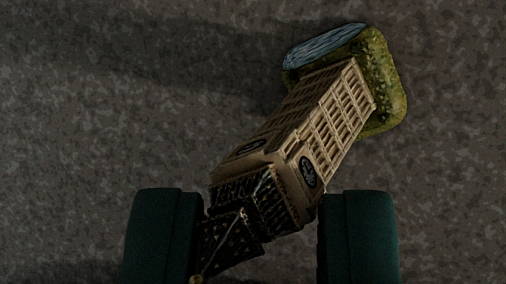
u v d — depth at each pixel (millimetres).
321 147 185
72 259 280
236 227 154
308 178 171
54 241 280
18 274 290
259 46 232
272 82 234
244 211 155
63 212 275
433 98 220
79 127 261
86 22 247
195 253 156
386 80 217
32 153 271
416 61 218
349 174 236
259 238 159
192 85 243
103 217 270
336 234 151
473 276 233
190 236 153
